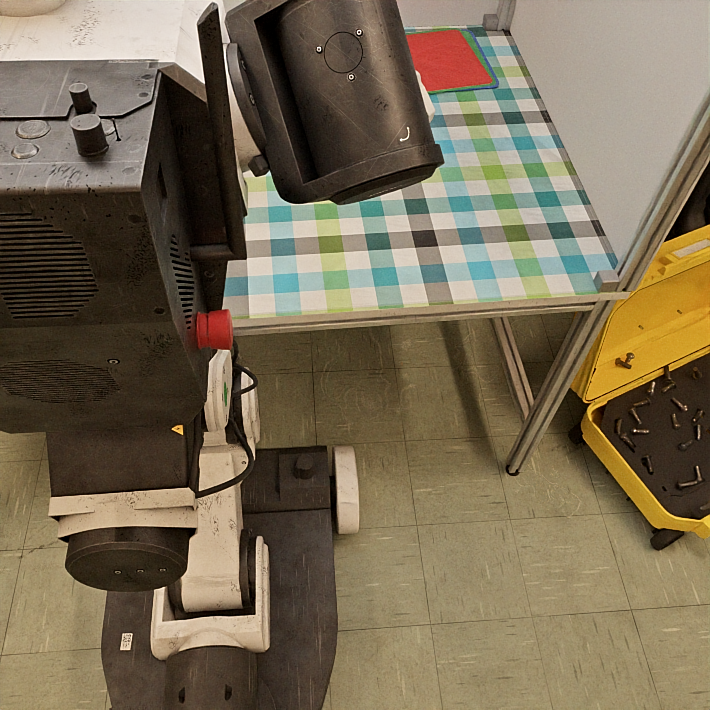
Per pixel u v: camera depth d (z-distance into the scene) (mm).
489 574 1569
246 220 1198
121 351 451
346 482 1476
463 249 1175
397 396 1842
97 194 343
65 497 634
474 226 1209
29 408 531
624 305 1648
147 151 363
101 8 460
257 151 496
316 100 470
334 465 1507
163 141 410
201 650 1118
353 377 1873
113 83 400
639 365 1744
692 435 1647
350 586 1542
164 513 641
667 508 1534
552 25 1360
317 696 1254
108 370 477
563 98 1336
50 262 375
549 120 1399
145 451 639
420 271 1142
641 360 1756
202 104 432
